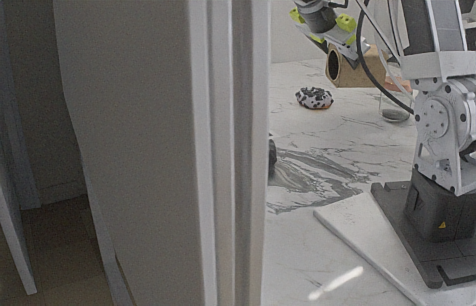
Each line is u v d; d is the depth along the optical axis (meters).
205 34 0.108
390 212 0.489
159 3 0.123
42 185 1.933
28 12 1.591
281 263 0.445
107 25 0.217
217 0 0.105
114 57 0.213
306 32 0.770
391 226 0.479
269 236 0.491
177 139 0.133
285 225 0.510
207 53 0.111
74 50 0.463
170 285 0.199
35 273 1.500
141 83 0.165
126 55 0.183
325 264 0.440
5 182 1.477
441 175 0.408
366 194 0.549
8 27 1.573
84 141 0.565
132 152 0.215
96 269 1.540
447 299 0.357
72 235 1.738
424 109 0.413
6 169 1.680
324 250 0.462
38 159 1.874
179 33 0.111
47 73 1.742
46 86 1.763
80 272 1.520
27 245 1.661
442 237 0.423
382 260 0.423
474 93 0.378
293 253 0.460
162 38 0.127
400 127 0.793
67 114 1.863
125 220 0.306
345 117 0.843
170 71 0.126
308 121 0.824
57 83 1.783
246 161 0.133
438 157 0.409
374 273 0.420
